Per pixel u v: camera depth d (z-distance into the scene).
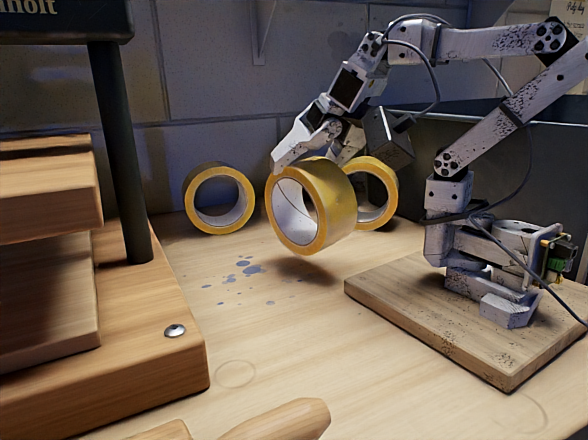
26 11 0.293
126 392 0.270
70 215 0.237
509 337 0.320
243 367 0.323
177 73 0.658
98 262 0.415
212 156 0.725
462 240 0.376
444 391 0.292
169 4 0.624
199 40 0.659
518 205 0.456
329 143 0.828
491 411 0.273
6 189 0.228
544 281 0.324
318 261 0.505
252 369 0.320
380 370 0.315
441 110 0.765
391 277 0.422
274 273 0.478
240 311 0.401
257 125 0.746
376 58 0.355
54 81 0.586
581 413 0.269
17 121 0.580
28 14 0.294
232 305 0.412
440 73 0.907
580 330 0.341
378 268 0.442
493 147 0.468
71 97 0.601
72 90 0.599
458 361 0.316
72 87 0.598
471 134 0.333
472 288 0.372
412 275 0.424
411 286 0.402
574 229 0.406
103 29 0.317
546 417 0.267
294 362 0.327
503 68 0.993
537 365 0.304
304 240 0.461
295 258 0.516
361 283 0.411
